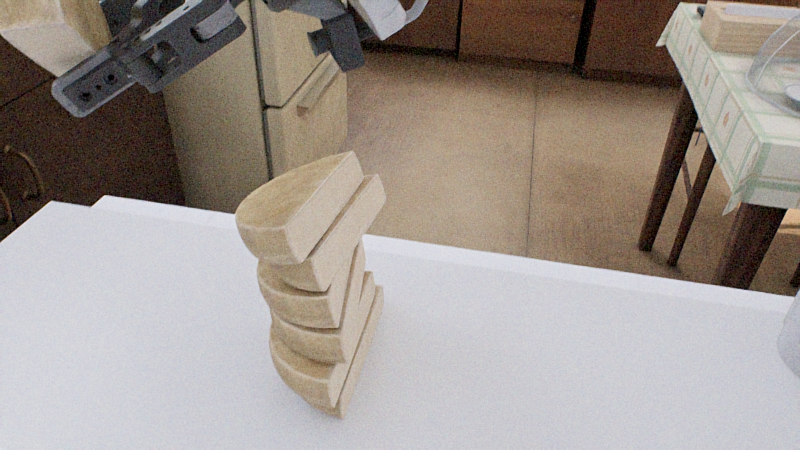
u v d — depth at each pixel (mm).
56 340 551
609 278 644
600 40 2942
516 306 602
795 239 2024
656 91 2990
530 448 473
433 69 3147
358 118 2671
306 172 488
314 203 434
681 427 491
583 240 1992
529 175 2316
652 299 614
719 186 2285
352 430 482
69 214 709
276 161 1778
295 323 451
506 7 3018
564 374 533
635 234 2026
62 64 322
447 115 2716
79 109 323
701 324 587
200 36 306
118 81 320
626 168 2376
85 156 1342
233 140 1767
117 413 490
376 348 553
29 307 584
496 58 3202
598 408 505
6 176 1131
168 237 678
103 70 314
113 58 314
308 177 473
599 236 2012
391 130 2587
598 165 2389
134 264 639
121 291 606
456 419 493
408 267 646
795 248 1983
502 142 2523
